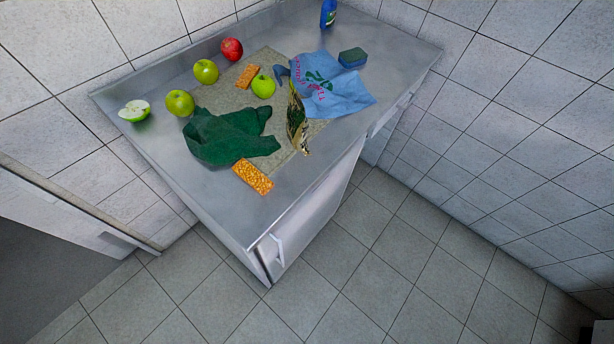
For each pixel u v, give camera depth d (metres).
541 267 1.417
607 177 0.939
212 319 1.248
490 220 1.438
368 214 1.596
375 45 1.006
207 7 0.795
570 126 0.913
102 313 1.233
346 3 1.164
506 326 1.313
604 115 0.834
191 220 1.440
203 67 0.761
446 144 1.303
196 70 0.764
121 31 0.657
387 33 1.058
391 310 1.318
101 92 0.691
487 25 0.881
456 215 1.591
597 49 0.750
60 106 0.649
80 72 0.640
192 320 1.241
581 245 1.178
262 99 0.801
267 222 0.594
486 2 0.844
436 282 1.406
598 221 1.061
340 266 1.419
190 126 0.702
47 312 1.221
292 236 0.947
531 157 1.070
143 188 1.025
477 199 1.401
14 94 0.570
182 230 1.428
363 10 1.133
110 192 0.915
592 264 1.204
